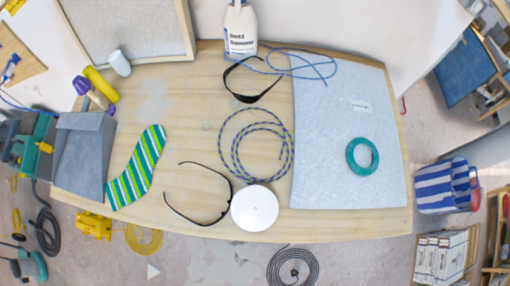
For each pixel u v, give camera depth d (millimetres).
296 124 442
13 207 1073
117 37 420
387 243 1077
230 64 512
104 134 405
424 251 920
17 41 312
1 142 756
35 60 466
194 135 450
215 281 1031
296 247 1097
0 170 1192
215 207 403
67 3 266
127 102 481
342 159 397
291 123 459
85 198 400
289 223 393
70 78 682
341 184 389
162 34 432
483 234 975
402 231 377
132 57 497
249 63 513
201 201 406
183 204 404
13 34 270
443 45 358
